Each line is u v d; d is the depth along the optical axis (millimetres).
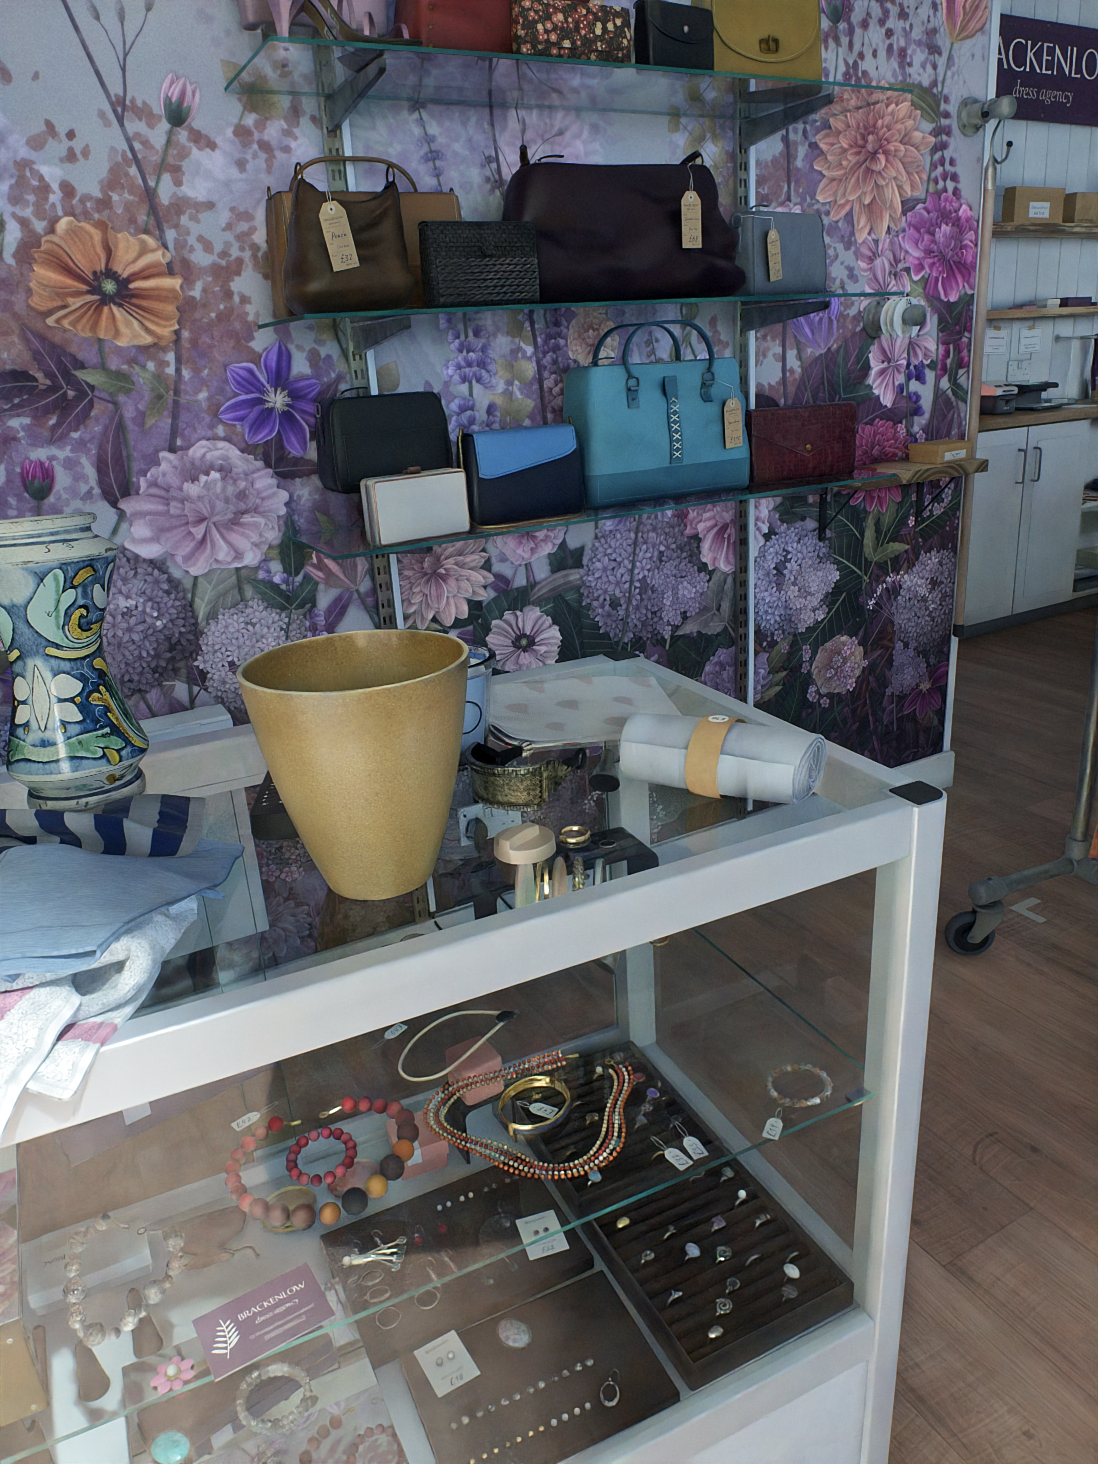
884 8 2137
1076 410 4158
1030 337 4446
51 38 1469
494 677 1140
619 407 1845
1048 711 3446
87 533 813
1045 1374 1262
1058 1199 1520
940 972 2085
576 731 953
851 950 2181
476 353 1914
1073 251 4438
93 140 1530
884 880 817
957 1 2222
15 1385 630
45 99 1486
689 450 1918
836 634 2564
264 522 1811
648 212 1760
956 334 2487
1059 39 4045
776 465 2062
